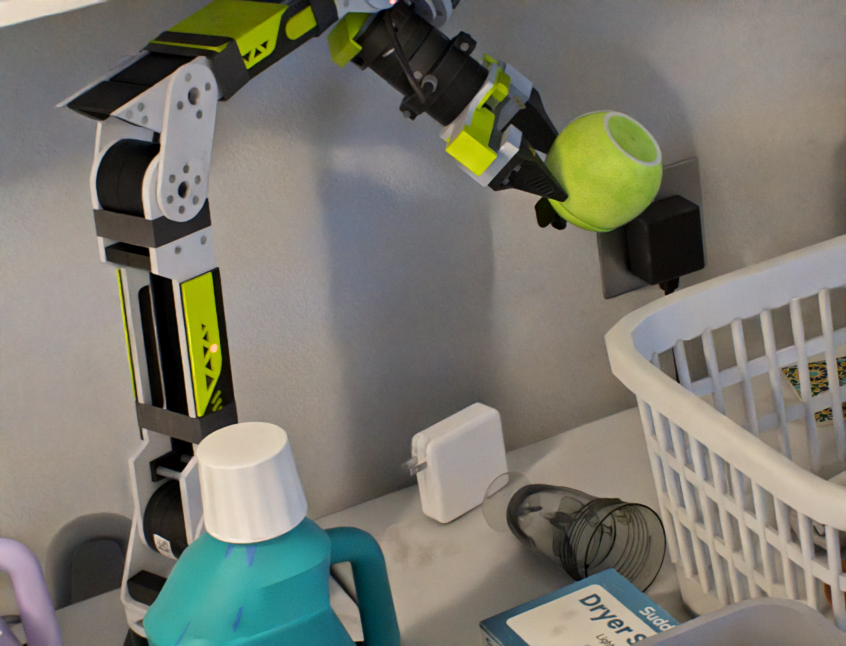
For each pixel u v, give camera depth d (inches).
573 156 59.64
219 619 47.99
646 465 66.97
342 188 67.41
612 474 66.74
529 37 68.41
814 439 60.99
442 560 63.35
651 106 71.48
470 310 71.26
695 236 71.95
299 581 48.40
